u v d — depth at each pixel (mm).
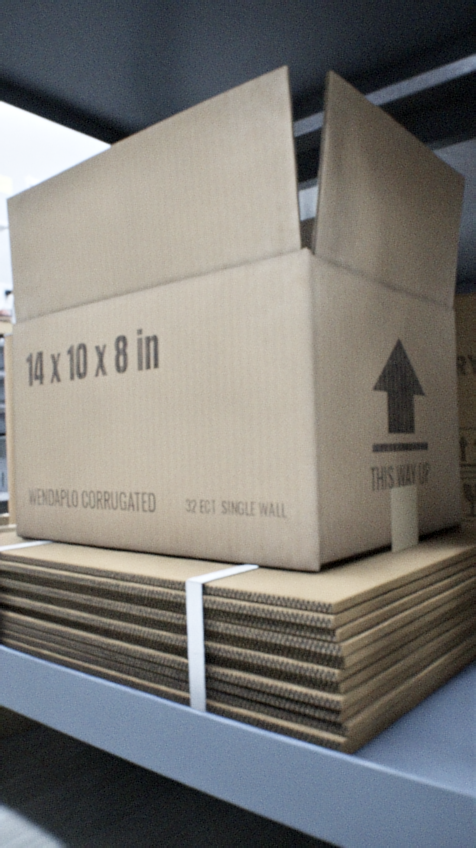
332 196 460
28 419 658
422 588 465
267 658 402
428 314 597
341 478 469
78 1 638
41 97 819
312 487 447
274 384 466
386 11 670
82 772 711
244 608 408
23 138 3205
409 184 547
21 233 654
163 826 603
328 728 378
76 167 591
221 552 498
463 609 523
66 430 617
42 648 553
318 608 377
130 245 555
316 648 379
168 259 530
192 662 435
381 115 500
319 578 436
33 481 653
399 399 544
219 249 496
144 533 551
